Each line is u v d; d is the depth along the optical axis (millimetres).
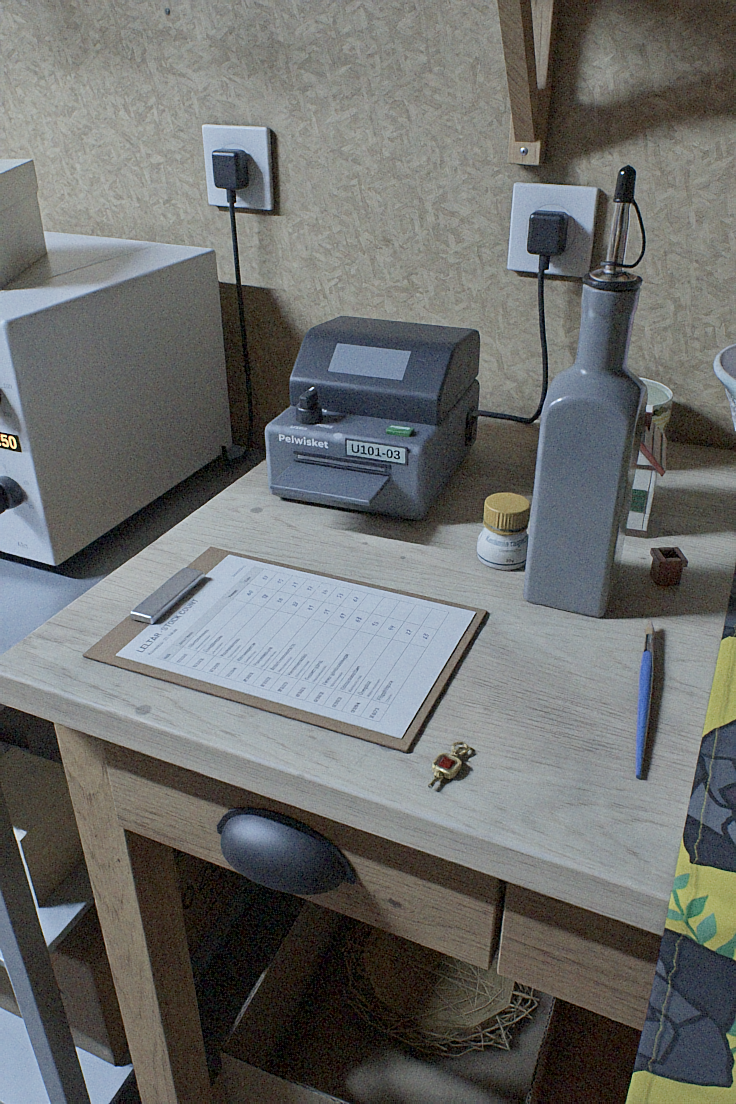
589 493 609
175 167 1037
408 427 765
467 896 537
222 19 935
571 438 596
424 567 718
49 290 846
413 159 920
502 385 993
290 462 790
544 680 593
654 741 542
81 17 1000
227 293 1087
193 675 592
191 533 767
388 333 815
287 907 1507
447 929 559
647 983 507
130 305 897
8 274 870
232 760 538
